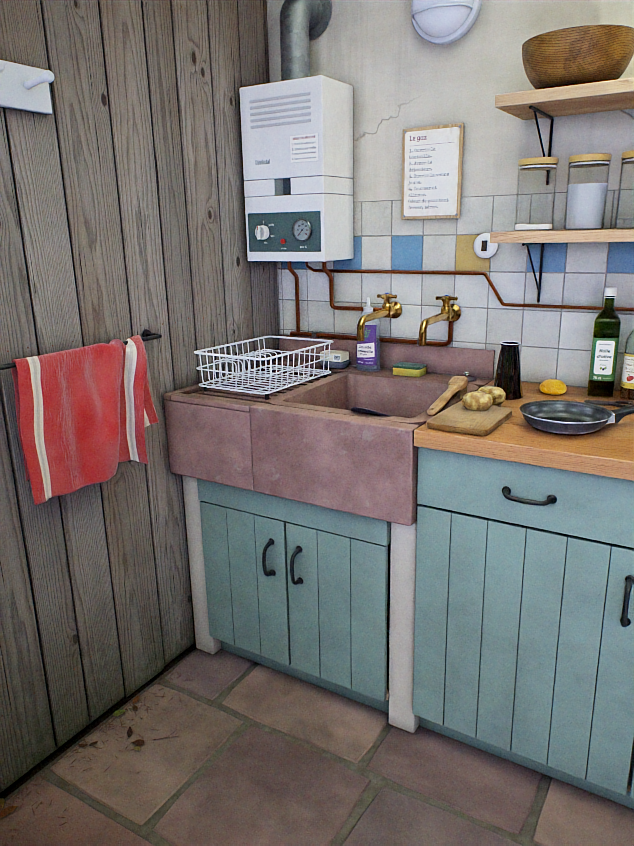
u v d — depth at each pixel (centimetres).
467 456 153.9
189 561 216.8
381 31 198.4
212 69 197.8
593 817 159.4
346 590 183.2
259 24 213.1
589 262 184.6
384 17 197.0
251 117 206.7
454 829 156.8
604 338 177.7
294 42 199.3
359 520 174.9
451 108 193.5
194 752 181.3
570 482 142.9
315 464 173.9
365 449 164.6
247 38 209.1
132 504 193.0
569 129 179.0
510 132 186.8
